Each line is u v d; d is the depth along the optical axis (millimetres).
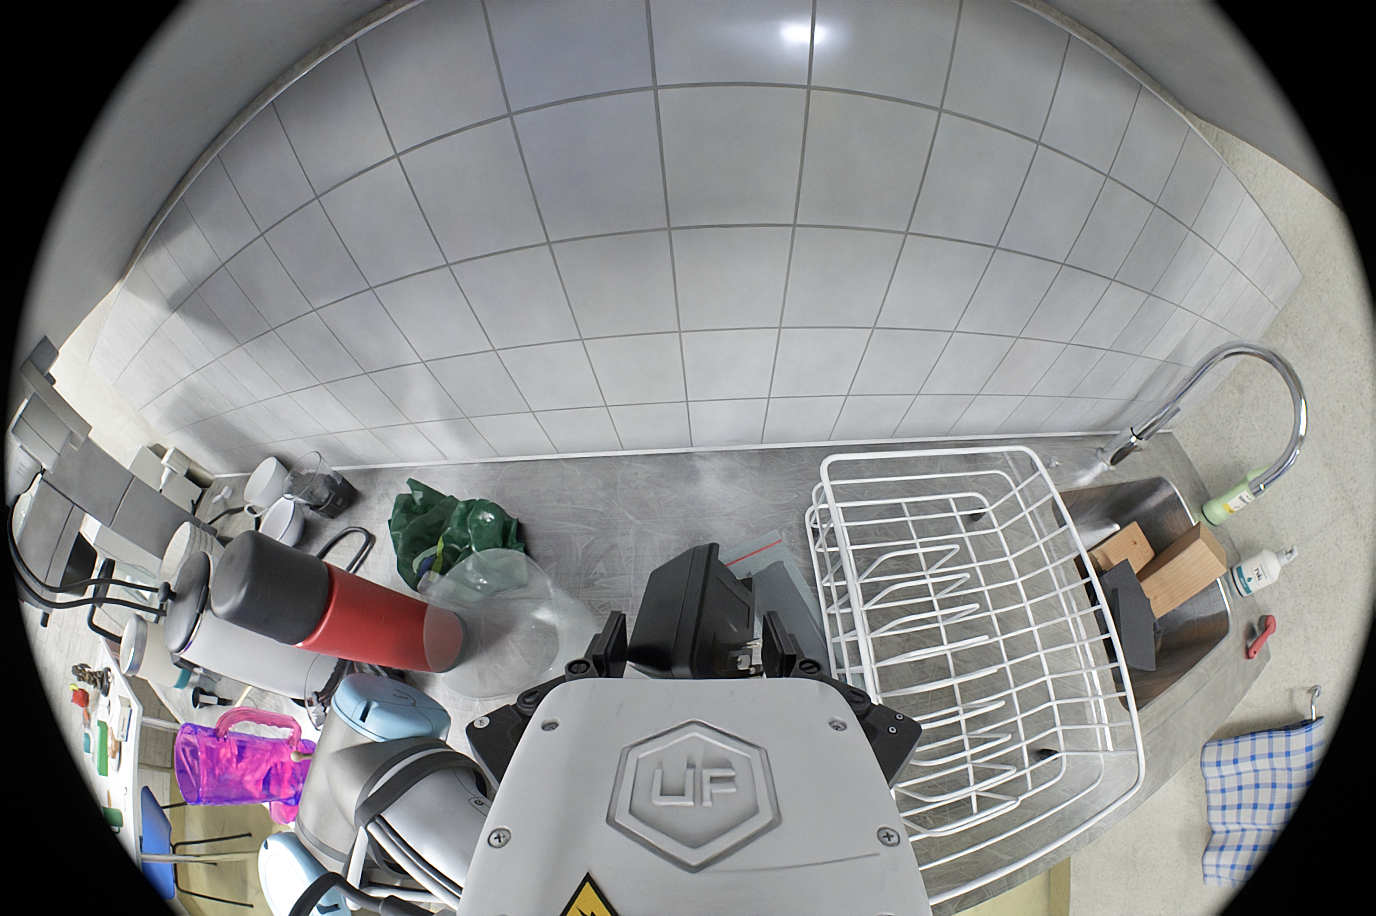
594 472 475
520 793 57
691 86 160
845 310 304
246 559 129
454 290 266
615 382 376
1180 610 333
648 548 407
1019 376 366
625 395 394
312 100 105
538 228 232
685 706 89
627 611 364
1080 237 206
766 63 147
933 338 327
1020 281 259
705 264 267
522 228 231
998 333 314
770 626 155
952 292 279
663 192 218
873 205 222
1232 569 258
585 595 375
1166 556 358
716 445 481
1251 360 236
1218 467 346
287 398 343
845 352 346
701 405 412
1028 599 331
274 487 424
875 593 360
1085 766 201
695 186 215
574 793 59
